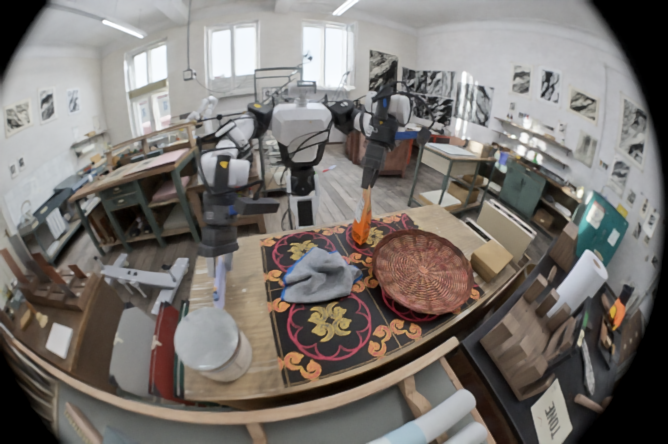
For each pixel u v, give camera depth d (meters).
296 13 3.122
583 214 1.215
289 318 0.410
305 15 3.201
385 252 0.566
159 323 0.569
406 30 3.810
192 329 0.271
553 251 0.468
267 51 3.537
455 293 0.426
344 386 0.465
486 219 0.994
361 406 0.244
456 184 2.610
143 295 1.210
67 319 0.287
